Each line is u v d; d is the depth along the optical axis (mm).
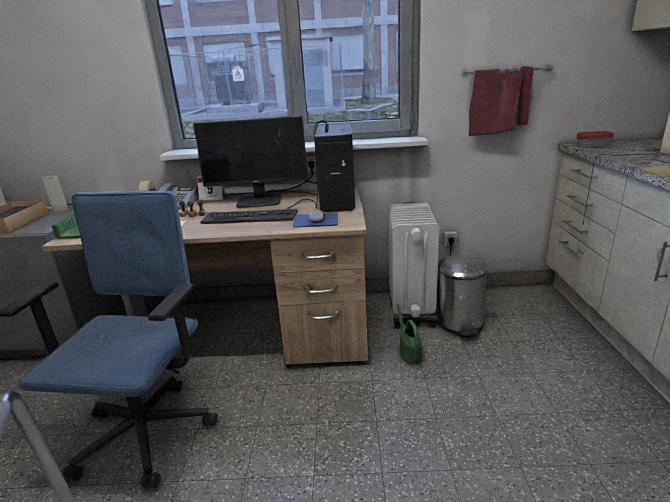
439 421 1770
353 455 1639
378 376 2046
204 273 2742
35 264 2075
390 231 2374
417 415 1806
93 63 2254
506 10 2161
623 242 1940
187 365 2205
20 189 2521
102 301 2453
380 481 1530
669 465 1525
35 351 2331
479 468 1557
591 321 2344
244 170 2186
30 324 2210
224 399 1960
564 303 2550
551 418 1752
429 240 2214
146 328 1681
